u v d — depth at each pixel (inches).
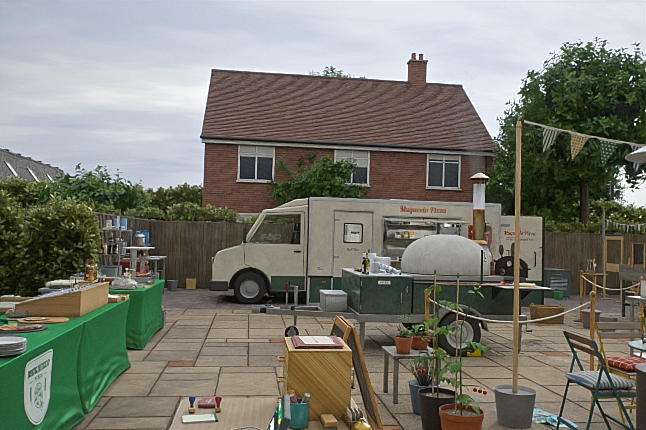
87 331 188.76
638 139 761.68
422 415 178.31
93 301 211.81
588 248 680.29
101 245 367.77
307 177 744.43
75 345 175.96
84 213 363.81
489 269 318.83
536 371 264.33
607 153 176.95
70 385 172.02
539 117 788.02
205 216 664.63
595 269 680.44
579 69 781.86
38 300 193.37
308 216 502.25
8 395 127.20
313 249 493.75
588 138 179.95
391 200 503.64
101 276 329.17
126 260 447.85
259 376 240.90
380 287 295.46
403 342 208.05
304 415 86.14
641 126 684.37
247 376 240.33
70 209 358.49
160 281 345.74
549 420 187.56
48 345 151.20
